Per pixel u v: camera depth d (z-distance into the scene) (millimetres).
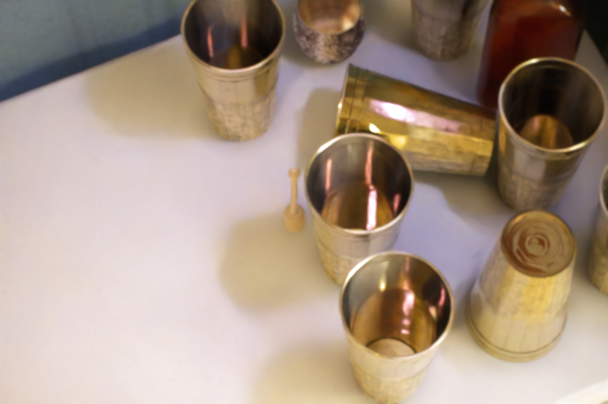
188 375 1332
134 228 1400
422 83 1476
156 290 1371
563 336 1352
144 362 1338
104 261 1384
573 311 1363
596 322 1358
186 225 1402
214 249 1390
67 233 1397
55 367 1335
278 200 1414
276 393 1325
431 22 1418
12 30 1482
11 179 1423
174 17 1588
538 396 1325
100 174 1426
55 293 1369
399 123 1360
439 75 1480
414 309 1284
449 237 1397
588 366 1338
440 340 1179
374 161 1294
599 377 1334
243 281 1375
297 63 1486
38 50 1530
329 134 1448
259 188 1420
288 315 1360
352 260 1293
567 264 1210
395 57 1490
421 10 1411
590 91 1306
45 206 1410
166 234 1397
